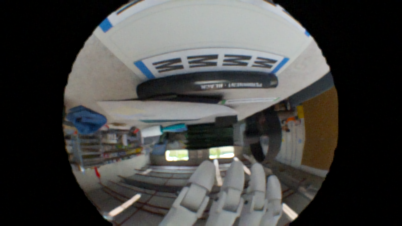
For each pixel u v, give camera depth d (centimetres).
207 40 5.9
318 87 24.1
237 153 859.5
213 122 63.8
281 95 18.4
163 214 241.3
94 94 9.8
